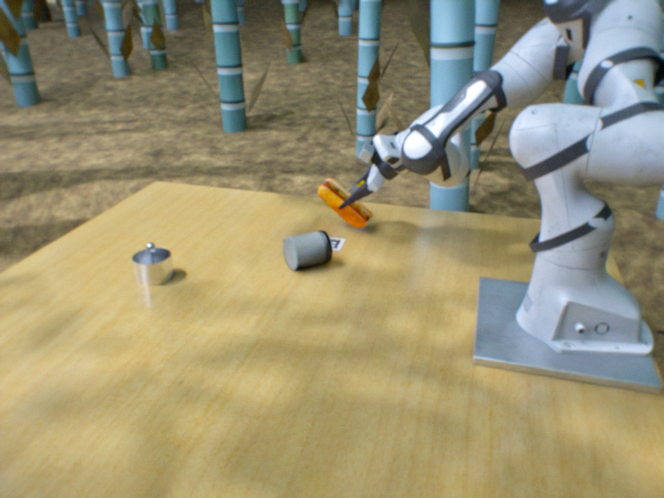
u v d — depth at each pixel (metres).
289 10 3.958
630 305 0.930
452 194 2.155
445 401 0.851
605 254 0.906
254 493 0.698
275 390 0.872
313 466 0.737
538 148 0.865
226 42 2.906
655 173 0.802
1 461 0.742
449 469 0.733
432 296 1.130
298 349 0.968
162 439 0.779
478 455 0.755
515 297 1.096
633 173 0.813
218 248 1.325
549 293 0.941
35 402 0.845
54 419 0.813
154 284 1.163
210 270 1.226
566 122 0.842
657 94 3.148
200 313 1.069
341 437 0.783
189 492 0.699
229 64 2.952
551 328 0.945
